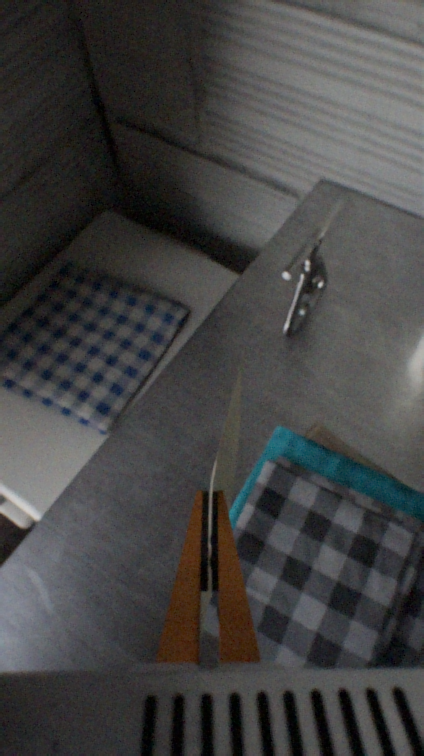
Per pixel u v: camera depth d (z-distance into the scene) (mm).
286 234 605
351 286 566
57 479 642
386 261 579
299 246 595
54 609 429
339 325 543
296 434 477
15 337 733
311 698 84
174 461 483
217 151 715
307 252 448
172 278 778
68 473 645
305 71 553
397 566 415
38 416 683
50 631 421
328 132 592
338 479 456
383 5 465
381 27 486
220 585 137
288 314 510
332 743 78
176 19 599
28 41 641
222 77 620
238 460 480
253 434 492
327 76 545
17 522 710
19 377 702
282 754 77
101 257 804
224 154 712
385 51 494
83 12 671
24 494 635
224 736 80
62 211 823
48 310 752
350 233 601
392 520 432
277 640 398
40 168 749
